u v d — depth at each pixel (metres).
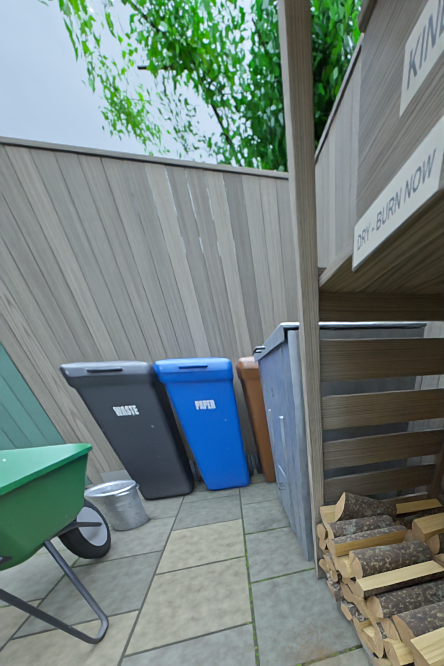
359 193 0.448
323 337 0.706
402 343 0.673
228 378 1.573
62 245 1.441
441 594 0.600
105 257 1.510
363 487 0.909
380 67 0.349
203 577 1.138
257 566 1.187
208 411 1.667
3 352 1.606
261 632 0.873
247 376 1.593
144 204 1.444
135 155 1.342
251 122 2.711
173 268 1.613
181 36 2.380
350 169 1.160
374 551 0.667
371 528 0.789
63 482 0.869
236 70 2.513
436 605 0.500
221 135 2.803
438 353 0.716
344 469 0.970
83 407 1.871
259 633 0.870
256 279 1.753
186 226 1.532
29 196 1.325
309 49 0.381
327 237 1.495
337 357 0.647
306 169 0.446
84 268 1.510
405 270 0.475
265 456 1.973
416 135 0.320
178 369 1.473
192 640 0.859
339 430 0.875
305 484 0.957
